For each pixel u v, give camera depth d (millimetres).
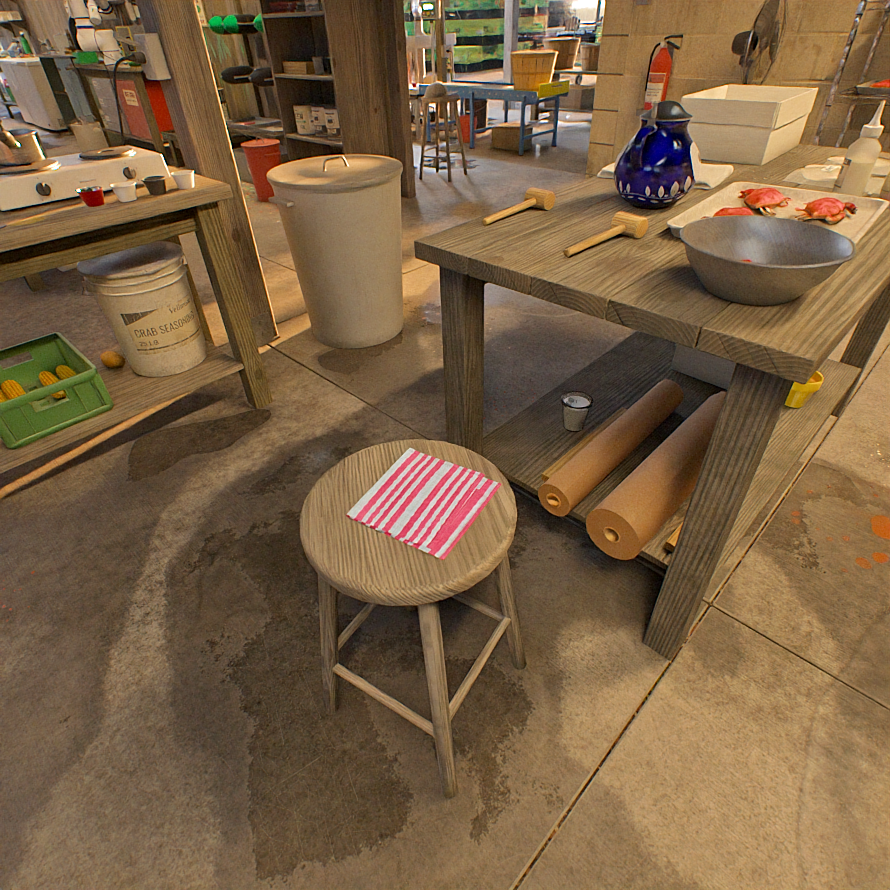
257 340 2453
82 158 1616
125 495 1717
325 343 2453
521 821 991
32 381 1865
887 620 1285
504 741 1101
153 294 1727
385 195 2089
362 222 2081
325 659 1033
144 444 1924
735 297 813
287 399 2121
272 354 2411
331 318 2335
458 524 811
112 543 1559
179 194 1556
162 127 5695
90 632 1332
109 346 2524
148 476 1786
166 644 1299
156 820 1012
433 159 5529
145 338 1794
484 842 968
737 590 1364
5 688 1226
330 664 1041
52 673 1251
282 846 974
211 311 2793
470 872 935
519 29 14202
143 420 2041
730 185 1264
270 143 4248
